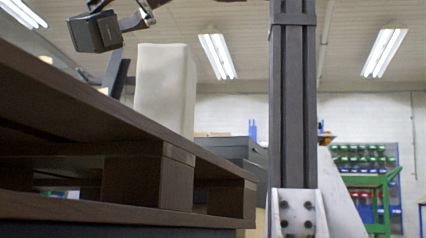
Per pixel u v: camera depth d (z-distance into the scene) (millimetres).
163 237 821
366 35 5270
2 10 4878
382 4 4550
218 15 4889
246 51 5848
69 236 557
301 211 607
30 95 485
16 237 472
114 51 2305
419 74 6491
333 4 4370
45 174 1253
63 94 477
